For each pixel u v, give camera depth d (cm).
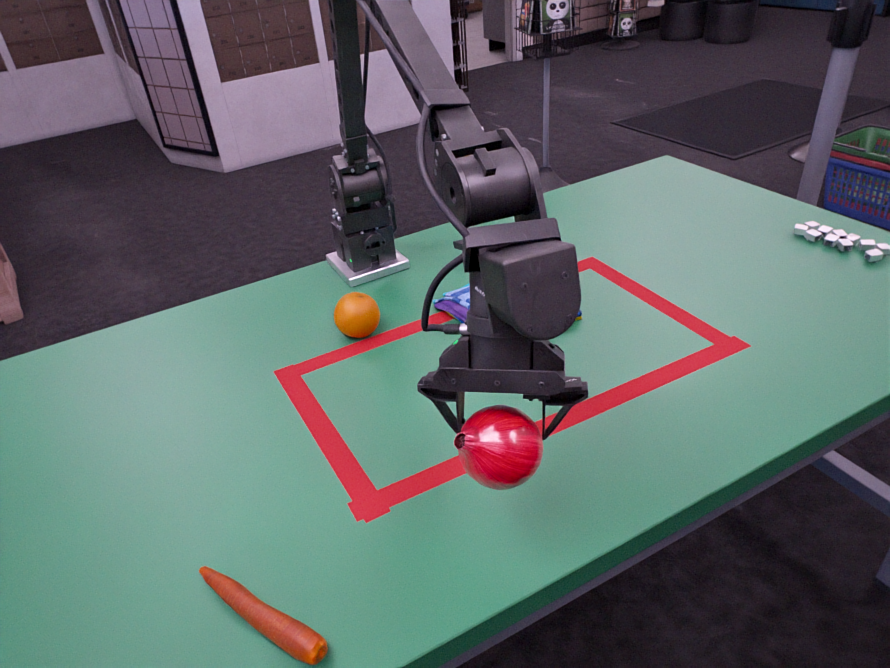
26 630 63.9
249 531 71.6
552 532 67.9
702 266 109.4
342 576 65.8
